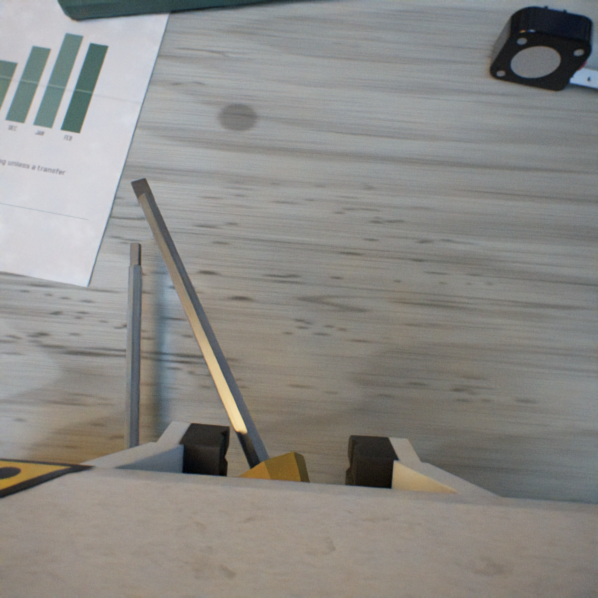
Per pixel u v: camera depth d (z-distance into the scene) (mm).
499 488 215
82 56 263
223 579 55
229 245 240
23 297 232
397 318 232
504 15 275
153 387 223
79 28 267
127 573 55
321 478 215
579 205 248
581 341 231
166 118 256
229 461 216
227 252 239
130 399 206
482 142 255
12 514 64
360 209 245
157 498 70
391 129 256
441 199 247
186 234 241
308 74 264
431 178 250
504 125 258
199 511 68
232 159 251
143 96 257
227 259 238
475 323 232
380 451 117
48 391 222
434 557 61
